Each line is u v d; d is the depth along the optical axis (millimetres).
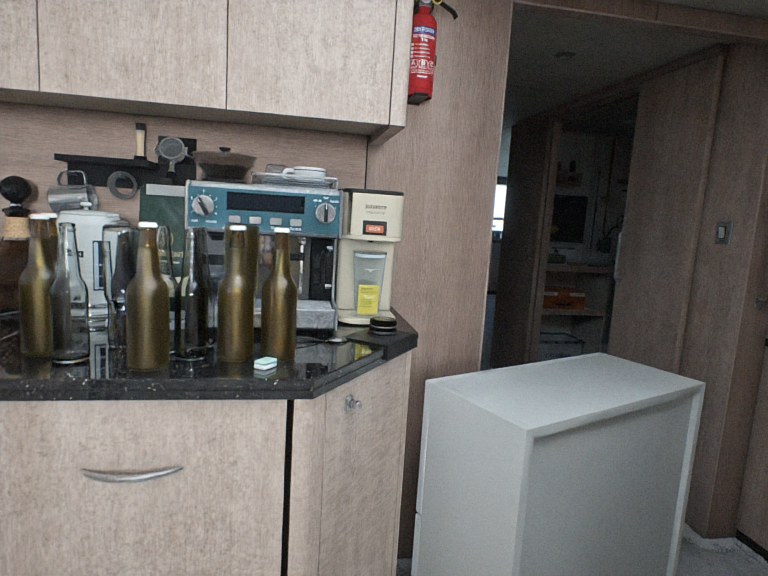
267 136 1436
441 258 1632
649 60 2204
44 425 826
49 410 824
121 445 853
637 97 2833
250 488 904
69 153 1353
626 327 2442
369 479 1148
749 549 1950
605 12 1608
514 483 1094
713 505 1976
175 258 1292
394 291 1620
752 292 1862
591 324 3932
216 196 1101
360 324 1331
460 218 1623
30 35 1021
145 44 1060
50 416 826
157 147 1326
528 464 1083
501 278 4012
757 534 1913
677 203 2146
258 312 1136
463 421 1227
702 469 2015
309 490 932
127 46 1055
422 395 1690
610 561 1368
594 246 4119
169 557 897
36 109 1325
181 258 1296
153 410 854
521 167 3640
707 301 2020
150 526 882
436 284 1642
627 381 1444
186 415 865
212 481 890
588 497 1261
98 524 866
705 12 1667
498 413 1143
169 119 1384
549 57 2247
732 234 1916
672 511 1523
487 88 1577
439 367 1686
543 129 3336
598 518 1302
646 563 1483
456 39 1538
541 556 1190
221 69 1093
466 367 1704
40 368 848
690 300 2106
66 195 1295
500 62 1572
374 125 1313
